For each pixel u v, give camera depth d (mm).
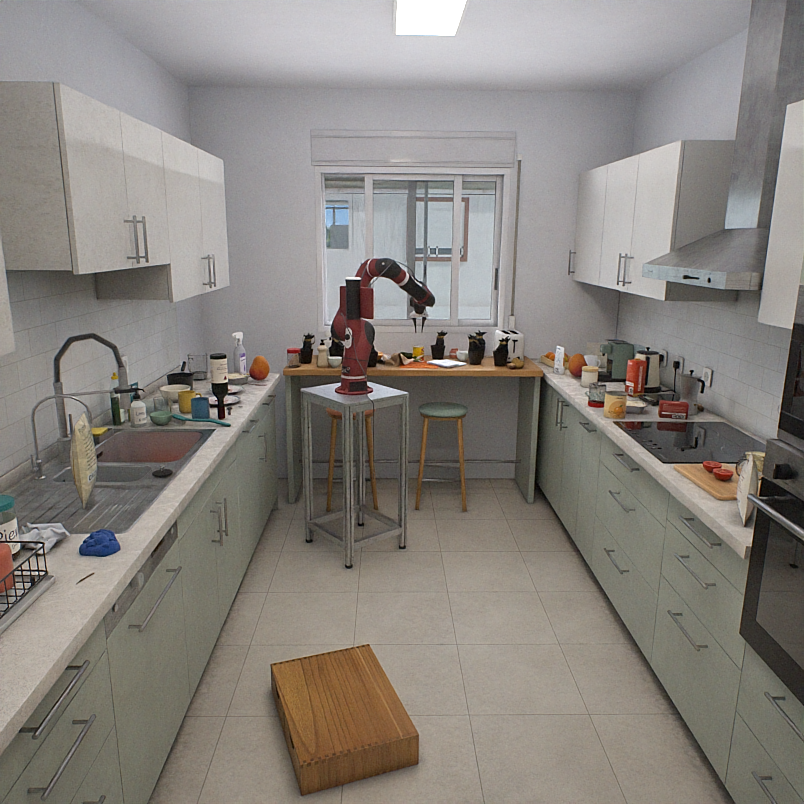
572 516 3765
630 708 2561
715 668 2131
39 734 1277
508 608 3245
